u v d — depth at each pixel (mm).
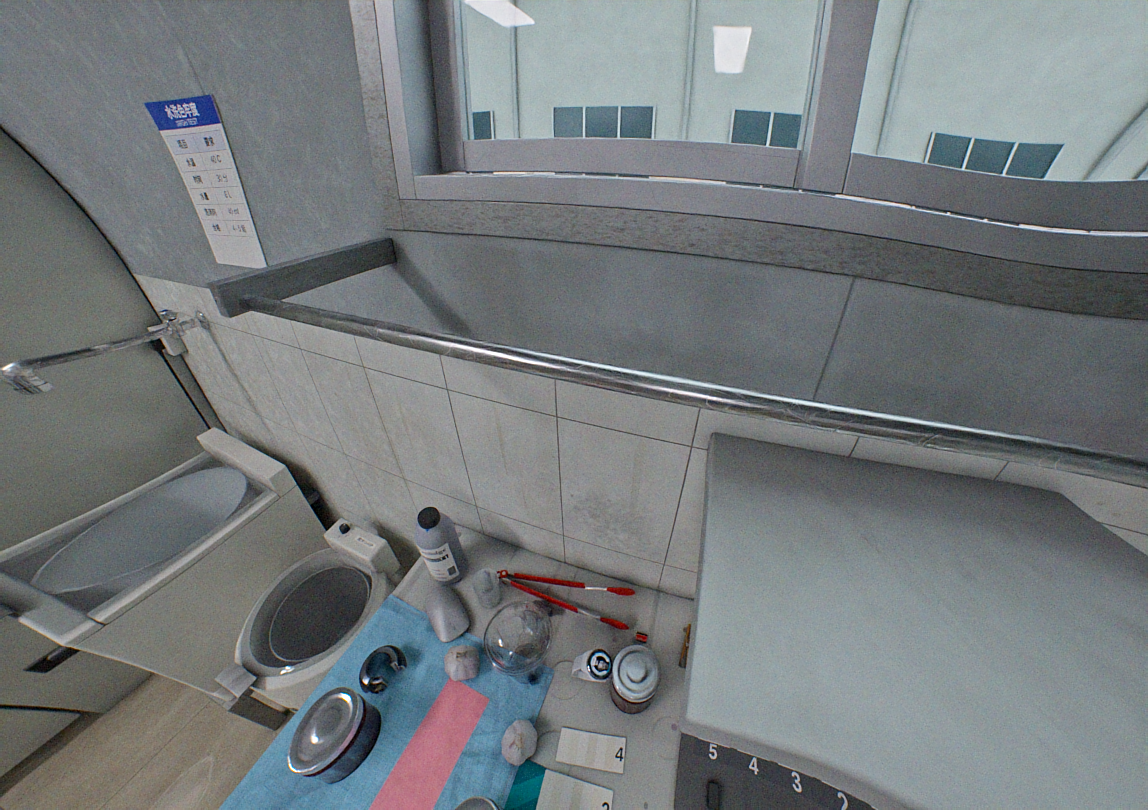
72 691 837
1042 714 180
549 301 427
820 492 346
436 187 399
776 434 412
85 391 753
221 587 700
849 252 303
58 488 747
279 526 832
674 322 391
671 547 564
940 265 281
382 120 380
